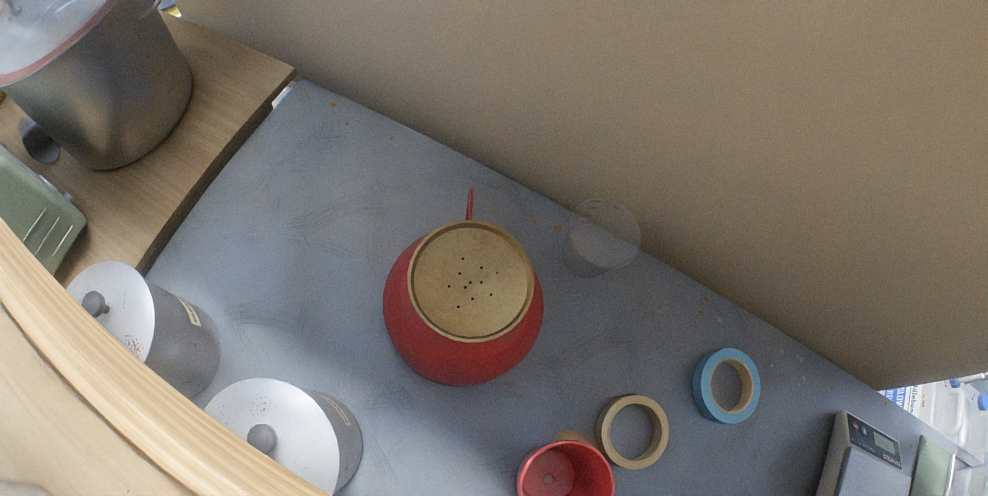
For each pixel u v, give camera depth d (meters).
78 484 0.114
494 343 0.455
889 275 0.454
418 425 0.522
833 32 0.282
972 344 0.438
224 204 0.574
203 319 0.479
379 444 0.507
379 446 0.506
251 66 0.636
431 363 0.454
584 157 0.598
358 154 0.633
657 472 0.544
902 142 0.316
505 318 0.412
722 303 0.645
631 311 0.617
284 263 0.562
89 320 0.169
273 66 0.642
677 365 0.600
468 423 0.533
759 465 0.566
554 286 0.611
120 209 0.523
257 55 0.645
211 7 0.684
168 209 0.537
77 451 0.118
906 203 0.362
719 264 0.643
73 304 0.170
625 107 0.484
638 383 0.583
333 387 0.521
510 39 0.477
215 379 0.496
